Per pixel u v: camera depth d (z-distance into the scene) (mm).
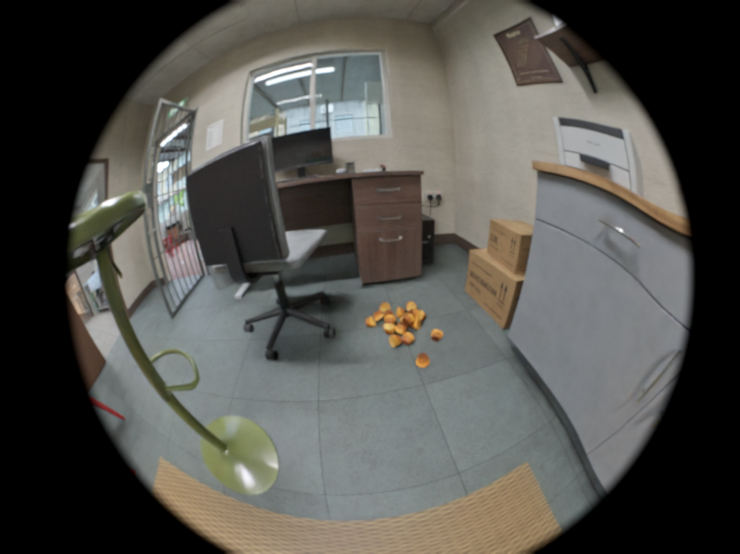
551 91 432
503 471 359
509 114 918
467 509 254
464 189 1797
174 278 1888
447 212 2048
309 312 1237
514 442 452
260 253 662
